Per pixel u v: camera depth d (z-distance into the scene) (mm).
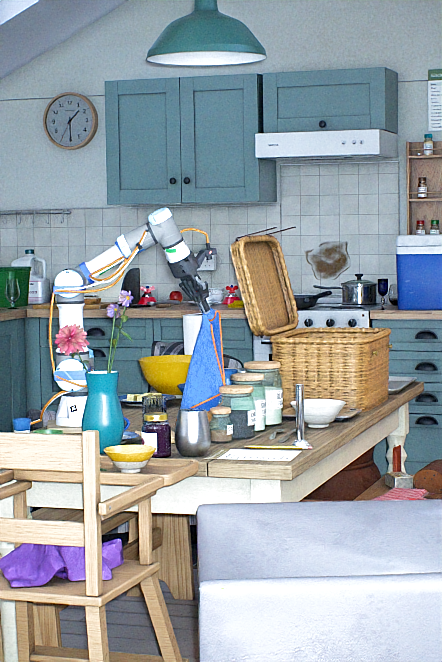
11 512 3644
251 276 4436
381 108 6760
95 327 7002
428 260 6497
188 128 7062
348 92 6811
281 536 2970
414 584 2375
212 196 7050
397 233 7097
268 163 7130
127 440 3721
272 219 7289
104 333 6978
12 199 7737
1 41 7127
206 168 7057
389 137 6857
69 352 3560
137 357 6937
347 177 7154
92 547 2917
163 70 7418
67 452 2926
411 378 5036
